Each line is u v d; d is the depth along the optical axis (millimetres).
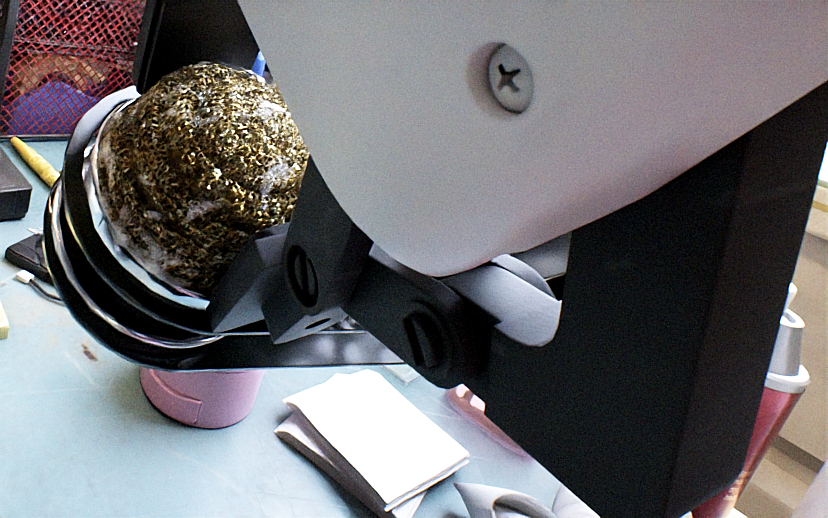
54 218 152
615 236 54
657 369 52
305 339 176
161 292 135
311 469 278
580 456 61
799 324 259
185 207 121
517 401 67
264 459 277
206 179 120
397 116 55
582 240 57
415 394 348
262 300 119
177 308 132
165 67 150
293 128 135
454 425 332
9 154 507
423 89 51
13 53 780
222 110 126
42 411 270
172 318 130
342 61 61
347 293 90
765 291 51
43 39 523
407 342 77
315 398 304
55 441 257
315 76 67
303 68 69
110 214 131
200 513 243
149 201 127
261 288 110
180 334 150
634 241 53
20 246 370
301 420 295
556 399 62
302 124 73
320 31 63
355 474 270
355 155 63
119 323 144
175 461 263
